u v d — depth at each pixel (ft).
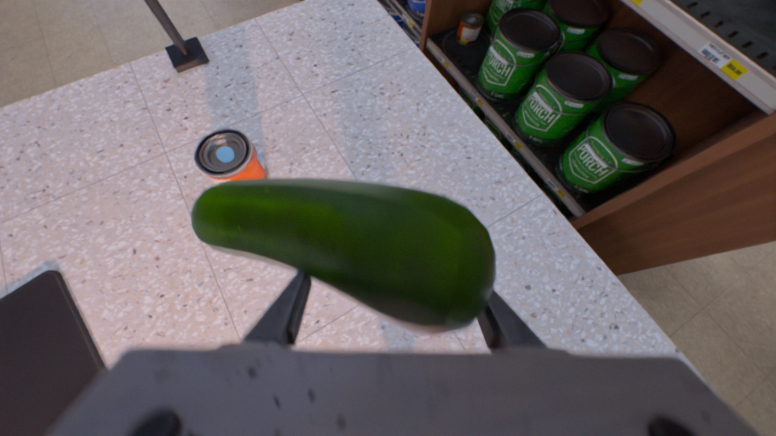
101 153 1.521
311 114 1.639
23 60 5.446
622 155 2.187
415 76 1.755
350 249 0.286
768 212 1.872
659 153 2.178
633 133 2.256
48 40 5.637
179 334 1.222
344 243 0.293
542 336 1.251
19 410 1.104
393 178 1.506
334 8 1.952
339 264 0.299
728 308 4.119
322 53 1.805
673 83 2.652
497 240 1.400
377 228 0.272
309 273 0.351
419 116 1.650
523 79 2.816
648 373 0.167
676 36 1.580
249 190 0.420
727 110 2.433
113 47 5.610
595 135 2.320
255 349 0.170
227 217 0.418
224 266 1.327
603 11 2.727
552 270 1.354
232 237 0.420
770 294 4.202
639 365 0.171
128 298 1.269
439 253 0.240
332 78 1.735
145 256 1.335
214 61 1.762
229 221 0.418
